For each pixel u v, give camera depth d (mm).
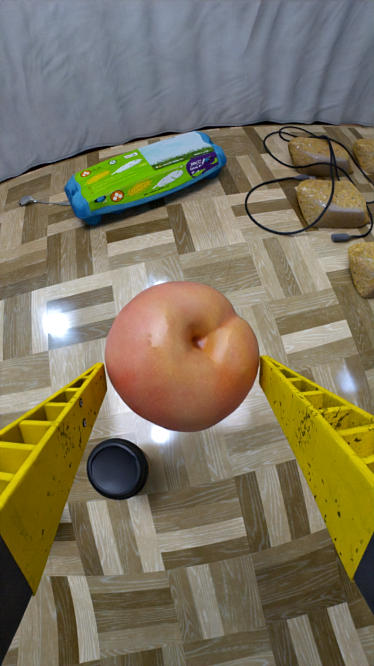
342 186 482
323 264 482
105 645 289
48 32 378
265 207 534
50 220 563
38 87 453
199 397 133
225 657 277
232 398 143
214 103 585
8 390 439
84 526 358
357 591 291
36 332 473
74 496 376
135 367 133
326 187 479
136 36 410
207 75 514
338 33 444
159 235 524
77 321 474
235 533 344
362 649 270
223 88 547
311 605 291
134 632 294
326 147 528
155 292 143
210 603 305
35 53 397
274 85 550
